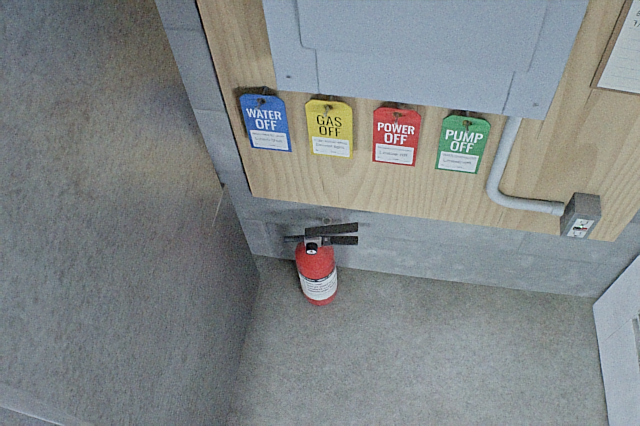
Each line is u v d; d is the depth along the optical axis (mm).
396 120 870
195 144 931
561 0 579
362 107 941
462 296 1478
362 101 928
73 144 575
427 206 1171
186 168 906
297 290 1505
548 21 608
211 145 1136
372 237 1359
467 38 641
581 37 729
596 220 1020
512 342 1407
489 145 968
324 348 1421
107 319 694
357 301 1483
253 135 1009
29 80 483
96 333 668
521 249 1296
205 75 956
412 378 1373
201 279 1043
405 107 923
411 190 1130
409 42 663
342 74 746
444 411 1327
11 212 483
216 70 918
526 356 1386
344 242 1247
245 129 1047
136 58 685
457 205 1148
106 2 591
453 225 1247
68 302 598
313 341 1431
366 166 1085
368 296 1489
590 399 1318
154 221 809
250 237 1469
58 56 522
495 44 640
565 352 1385
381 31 656
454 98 748
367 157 1060
